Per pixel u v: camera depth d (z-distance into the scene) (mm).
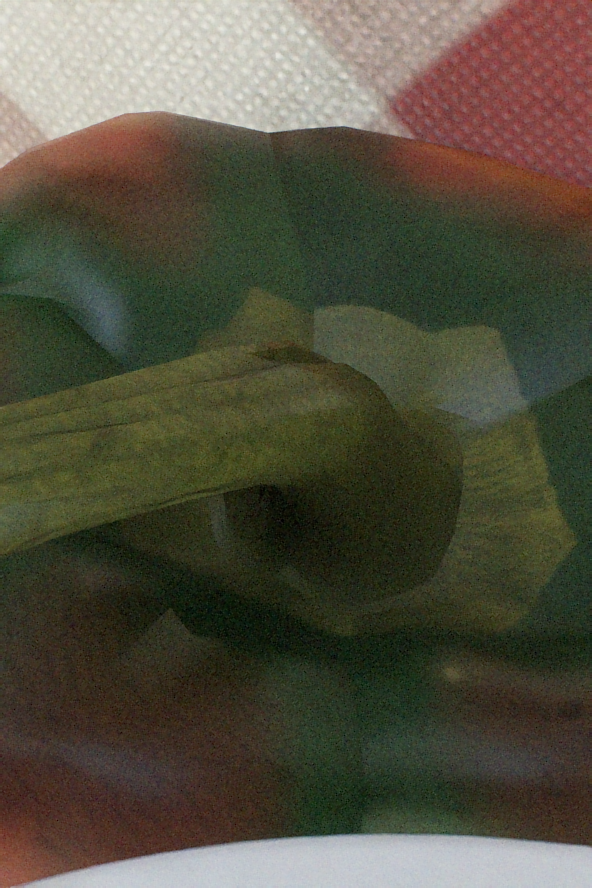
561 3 150
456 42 156
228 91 169
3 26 175
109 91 174
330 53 162
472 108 159
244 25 164
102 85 174
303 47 163
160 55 170
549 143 158
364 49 160
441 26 156
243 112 169
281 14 162
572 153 158
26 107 180
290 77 165
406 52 159
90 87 175
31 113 180
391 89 161
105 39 171
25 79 178
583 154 157
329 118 166
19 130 182
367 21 159
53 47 174
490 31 154
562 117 156
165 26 167
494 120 159
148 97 173
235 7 163
